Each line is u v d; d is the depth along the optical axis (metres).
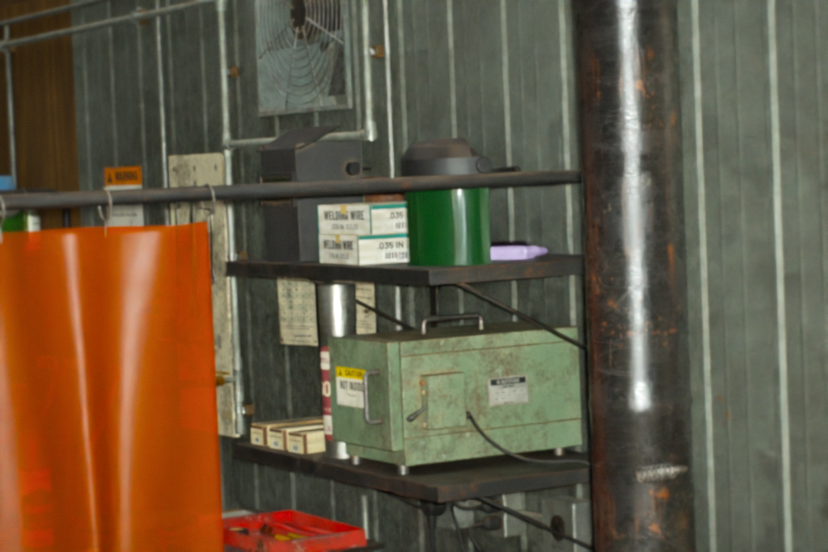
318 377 5.595
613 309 3.128
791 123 3.897
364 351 4.350
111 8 6.664
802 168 3.878
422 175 4.236
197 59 6.130
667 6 3.116
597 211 3.135
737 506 4.104
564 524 4.518
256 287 5.884
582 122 3.156
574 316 4.544
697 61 4.122
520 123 4.681
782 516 3.979
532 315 4.688
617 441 3.139
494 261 4.333
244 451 4.870
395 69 5.143
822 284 3.849
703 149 4.126
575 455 4.485
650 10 3.098
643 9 3.094
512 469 4.319
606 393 3.145
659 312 3.120
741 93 4.016
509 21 4.694
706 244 4.137
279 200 4.736
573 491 4.580
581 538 4.500
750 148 4.003
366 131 5.177
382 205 4.437
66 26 7.011
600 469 3.167
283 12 5.806
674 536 3.142
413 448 4.300
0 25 7.494
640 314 3.116
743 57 4.004
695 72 4.125
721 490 4.144
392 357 4.270
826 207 3.828
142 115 6.495
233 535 5.270
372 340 4.339
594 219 3.141
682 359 3.149
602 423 3.157
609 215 3.121
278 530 5.469
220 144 6.030
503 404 4.404
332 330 4.576
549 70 4.570
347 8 5.330
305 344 5.630
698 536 4.217
